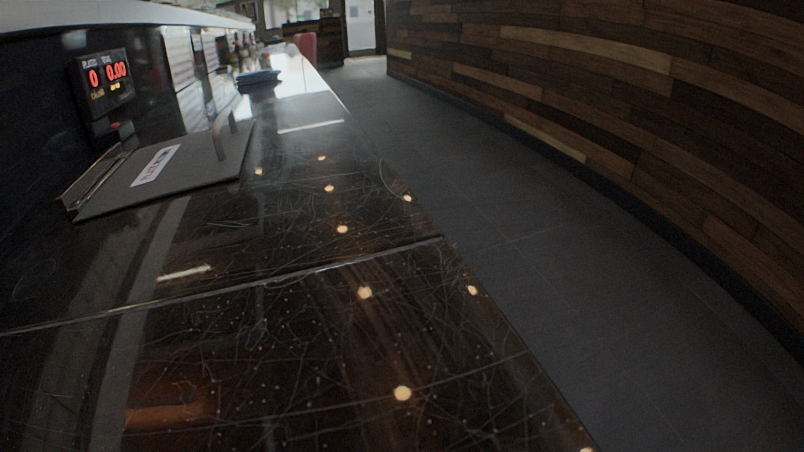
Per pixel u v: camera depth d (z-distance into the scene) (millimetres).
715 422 542
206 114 515
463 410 105
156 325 133
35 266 163
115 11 446
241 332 135
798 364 550
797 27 405
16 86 209
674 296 978
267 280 166
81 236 200
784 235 661
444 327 138
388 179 256
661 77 1082
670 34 953
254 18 6242
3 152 198
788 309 638
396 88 3924
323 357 126
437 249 183
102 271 164
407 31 3739
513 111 2262
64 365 100
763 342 693
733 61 721
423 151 2127
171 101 743
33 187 262
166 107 670
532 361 120
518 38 1952
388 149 2170
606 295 1029
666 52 1009
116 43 495
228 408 103
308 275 168
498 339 131
